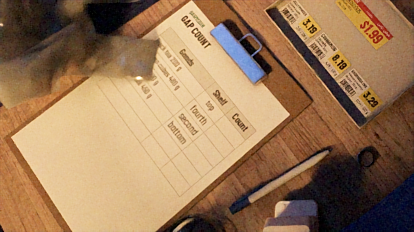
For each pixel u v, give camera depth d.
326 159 0.610
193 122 0.624
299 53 0.642
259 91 0.637
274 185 0.591
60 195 0.596
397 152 0.612
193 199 0.593
